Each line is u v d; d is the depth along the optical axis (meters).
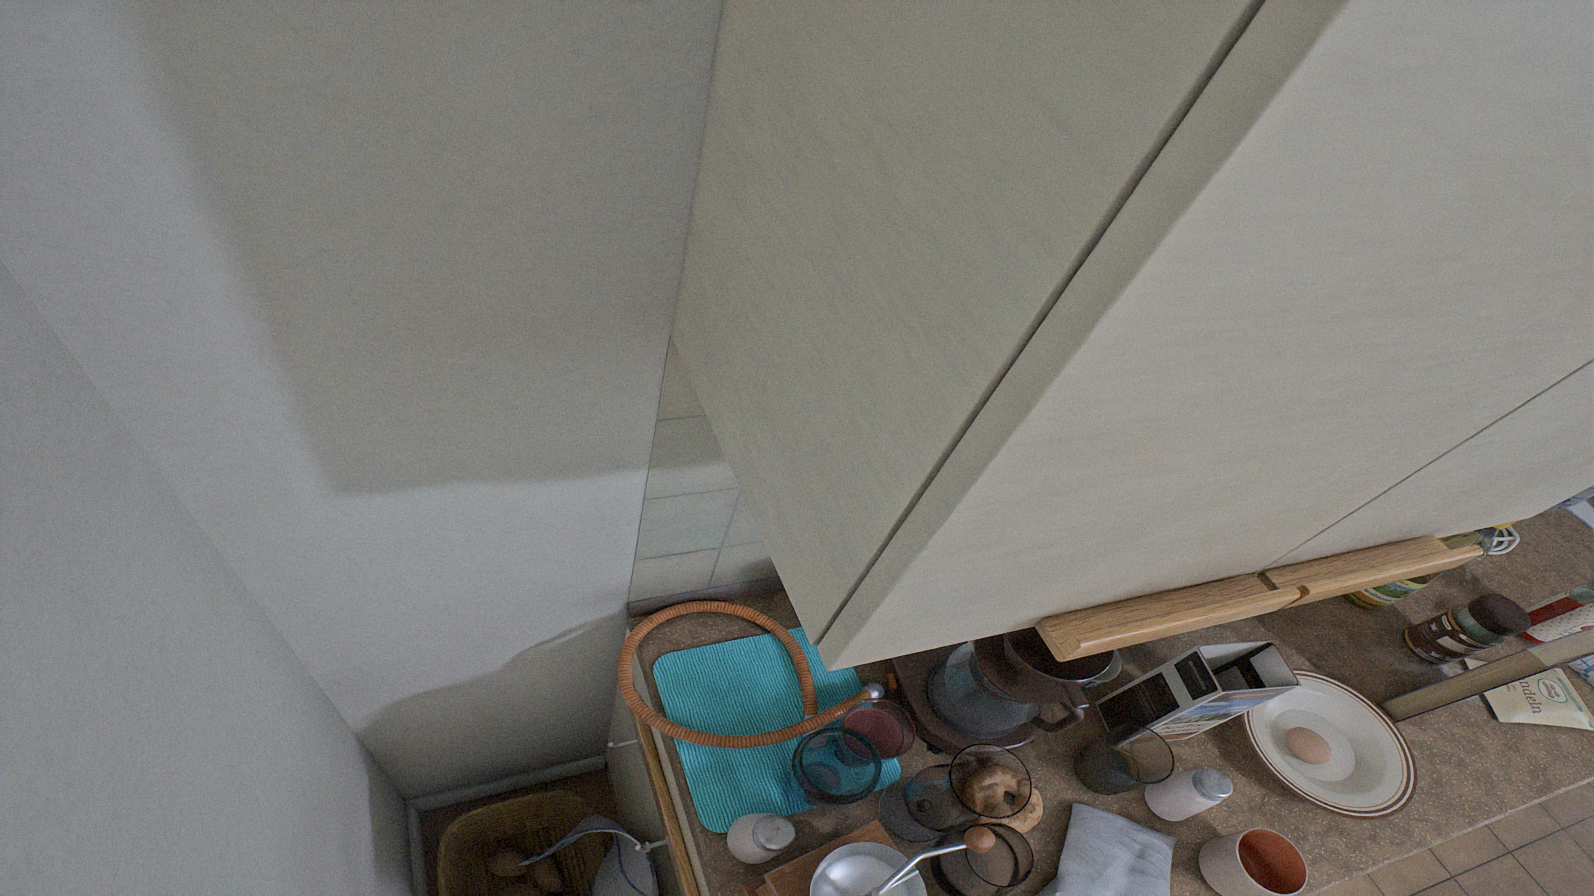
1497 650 1.311
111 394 0.534
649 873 1.138
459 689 1.150
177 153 0.416
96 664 0.458
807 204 0.377
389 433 0.645
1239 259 0.220
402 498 0.724
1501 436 0.442
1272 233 0.214
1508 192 0.230
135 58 0.374
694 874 0.952
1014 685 0.886
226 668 0.675
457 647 1.027
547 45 0.422
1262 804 1.047
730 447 0.547
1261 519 0.447
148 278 0.471
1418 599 1.357
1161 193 0.200
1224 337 0.255
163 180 0.425
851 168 0.334
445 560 0.836
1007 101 0.242
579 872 1.581
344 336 0.548
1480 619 1.169
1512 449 0.472
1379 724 1.129
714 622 1.081
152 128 0.402
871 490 0.367
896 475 0.344
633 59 0.442
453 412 0.645
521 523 0.817
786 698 1.022
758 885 0.861
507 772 1.592
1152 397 0.277
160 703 0.533
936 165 0.280
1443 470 0.468
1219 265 0.220
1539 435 0.463
